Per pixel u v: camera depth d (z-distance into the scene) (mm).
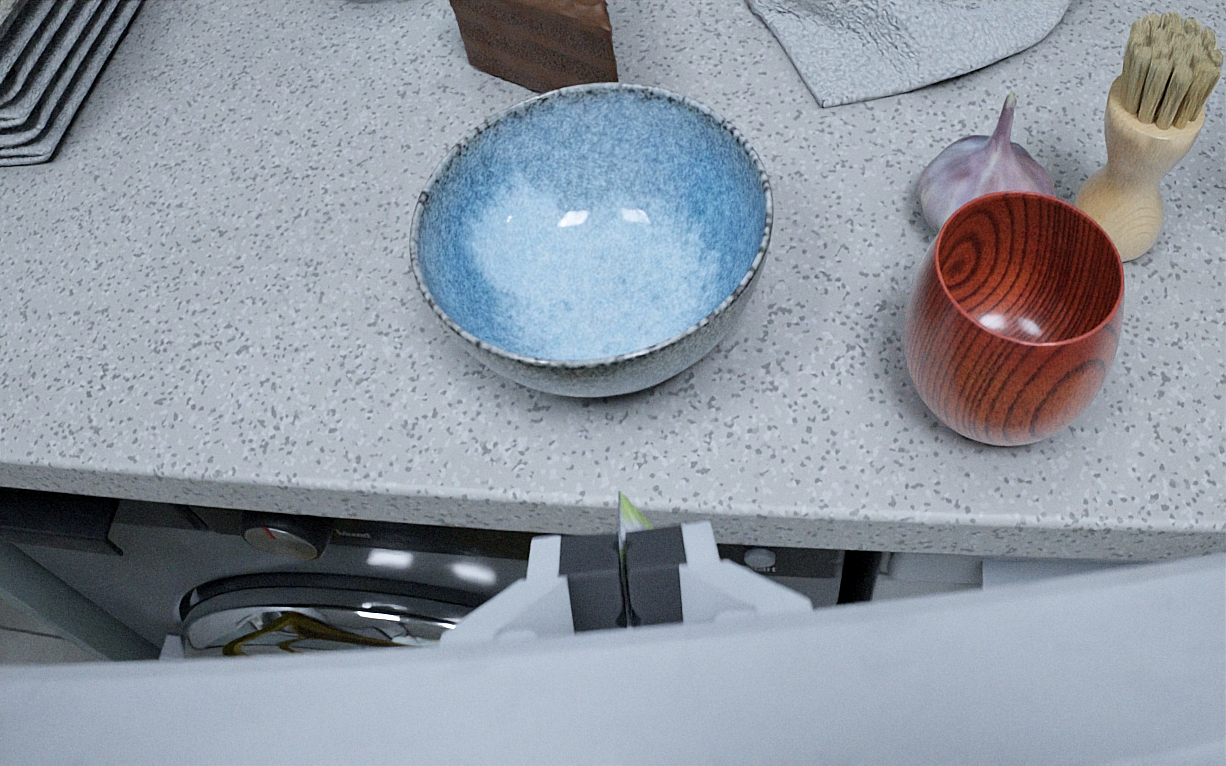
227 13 612
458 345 453
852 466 400
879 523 391
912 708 106
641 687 115
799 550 534
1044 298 403
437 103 538
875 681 112
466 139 424
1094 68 497
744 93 514
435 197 417
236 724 114
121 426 454
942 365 358
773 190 478
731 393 423
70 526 598
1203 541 374
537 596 155
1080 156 467
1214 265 426
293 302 479
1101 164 463
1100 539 382
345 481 425
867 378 419
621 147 449
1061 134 476
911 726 104
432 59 558
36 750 110
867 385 417
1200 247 432
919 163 476
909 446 401
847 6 506
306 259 492
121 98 583
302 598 670
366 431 436
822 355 428
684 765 102
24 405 469
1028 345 329
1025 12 513
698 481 405
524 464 418
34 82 540
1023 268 401
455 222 430
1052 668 109
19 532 604
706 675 116
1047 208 364
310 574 701
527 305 443
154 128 563
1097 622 116
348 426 438
